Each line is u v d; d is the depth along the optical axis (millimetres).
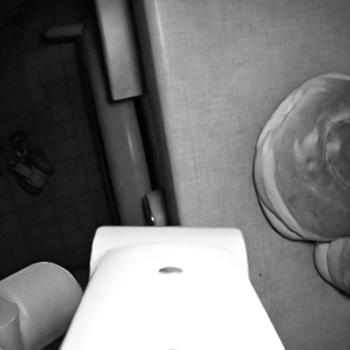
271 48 221
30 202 1147
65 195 1163
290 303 305
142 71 348
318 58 228
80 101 1057
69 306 112
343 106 203
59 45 976
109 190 872
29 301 103
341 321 326
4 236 1171
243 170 251
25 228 1176
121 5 316
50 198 1156
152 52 213
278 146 215
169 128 232
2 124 1032
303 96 211
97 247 51
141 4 205
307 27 218
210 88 225
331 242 257
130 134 485
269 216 251
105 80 483
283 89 233
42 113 1047
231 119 235
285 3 209
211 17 206
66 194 1162
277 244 280
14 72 979
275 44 220
